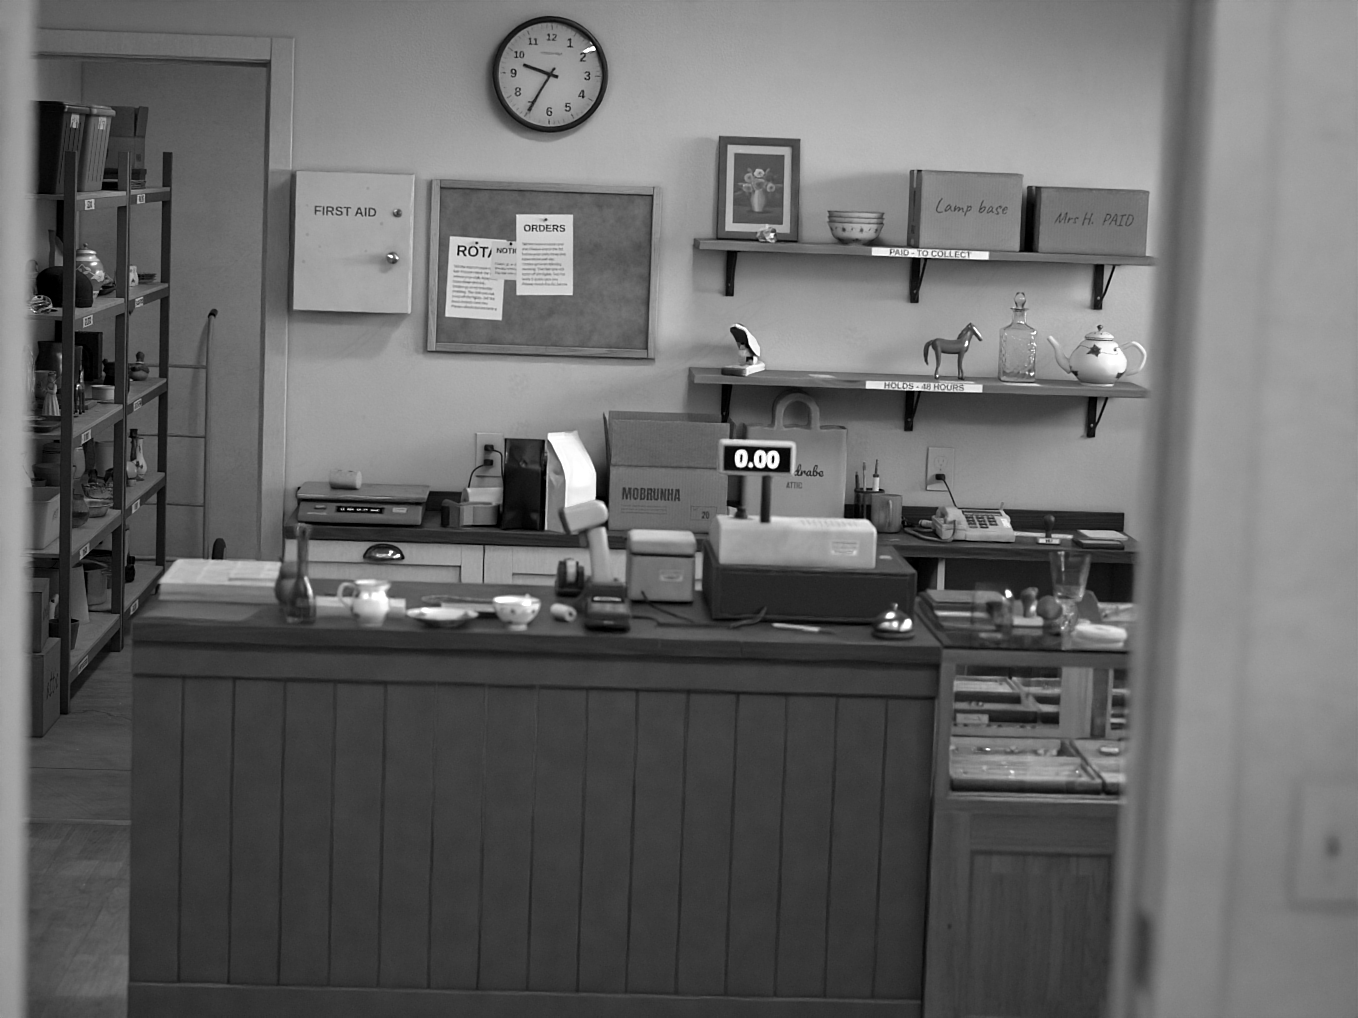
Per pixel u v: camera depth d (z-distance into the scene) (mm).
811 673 5707
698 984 5781
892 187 7683
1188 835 2617
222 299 12241
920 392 7556
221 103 12145
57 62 11488
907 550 7371
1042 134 7685
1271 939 2646
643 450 7396
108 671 10162
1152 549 2642
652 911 5759
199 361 12267
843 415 7748
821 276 7702
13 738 2504
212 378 12278
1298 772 2628
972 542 7457
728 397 7581
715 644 5674
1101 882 5774
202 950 5726
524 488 7349
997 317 7737
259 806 5697
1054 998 5792
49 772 8508
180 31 7549
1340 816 2629
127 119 11262
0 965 2475
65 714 9374
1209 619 2595
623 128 7632
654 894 5755
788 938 5778
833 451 7622
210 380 12053
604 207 7638
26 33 2456
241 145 12169
